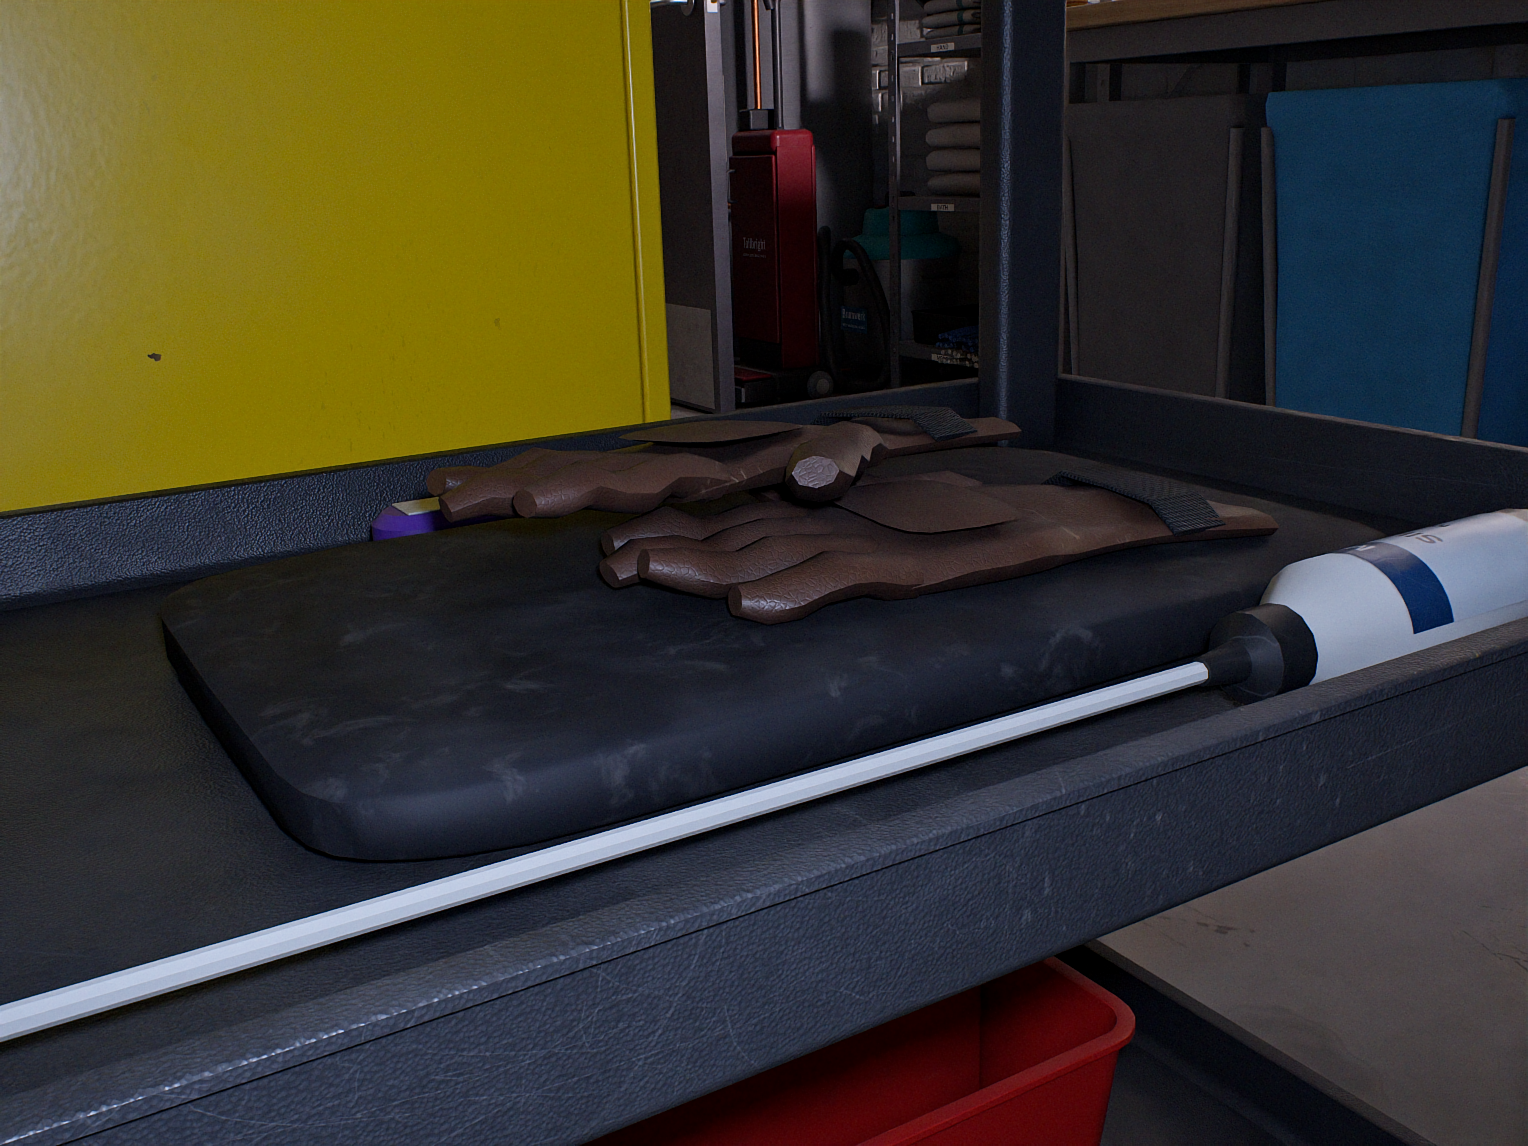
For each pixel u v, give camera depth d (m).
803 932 0.279
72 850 0.369
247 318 0.658
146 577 0.602
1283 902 1.309
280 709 0.393
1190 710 0.434
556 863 0.305
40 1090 0.215
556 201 0.722
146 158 0.623
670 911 0.260
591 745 0.361
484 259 0.710
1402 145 2.296
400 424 0.706
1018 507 0.522
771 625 0.440
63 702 0.472
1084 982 0.674
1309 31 2.434
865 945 0.290
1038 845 0.308
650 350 0.770
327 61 0.652
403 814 0.342
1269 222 2.535
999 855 0.303
